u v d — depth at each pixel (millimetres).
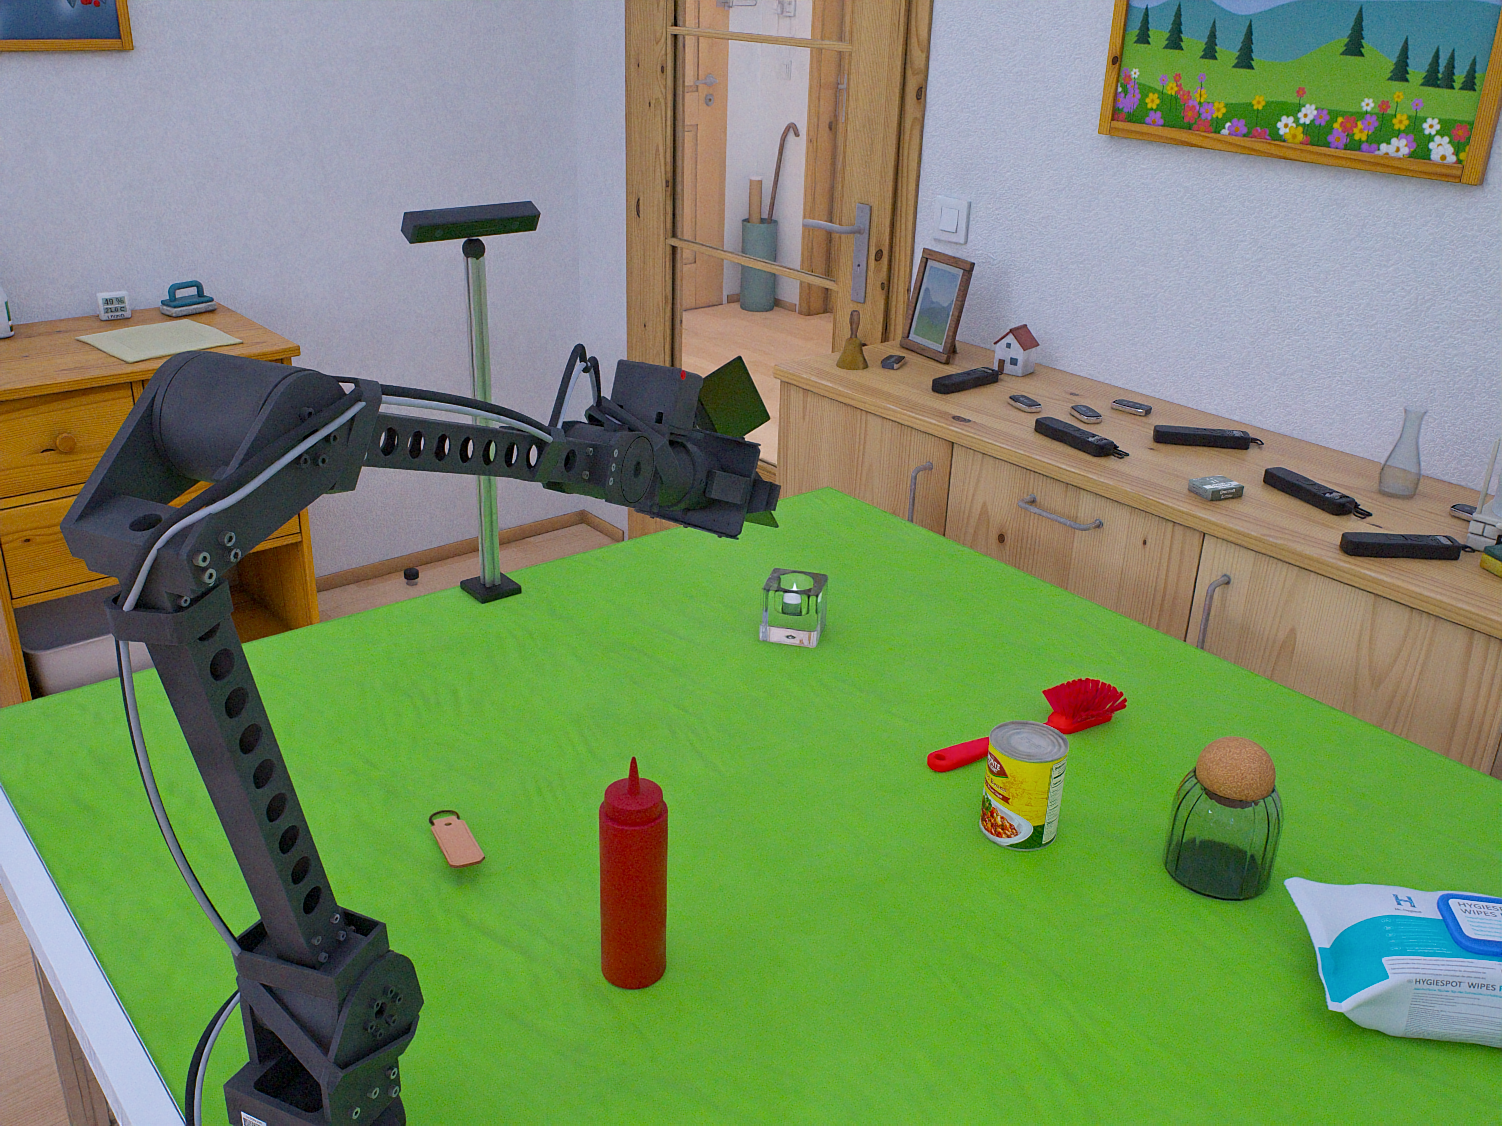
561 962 1154
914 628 1757
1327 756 1501
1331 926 1159
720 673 1629
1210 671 1676
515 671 1617
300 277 3284
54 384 2538
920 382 2483
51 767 1398
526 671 1618
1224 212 2264
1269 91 2141
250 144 3107
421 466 849
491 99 3452
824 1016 1105
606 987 1128
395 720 1506
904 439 2355
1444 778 1468
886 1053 1070
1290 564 1845
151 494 722
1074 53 2411
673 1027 1088
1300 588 1842
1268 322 2251
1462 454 2061
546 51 3506
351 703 1536
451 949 1164
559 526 4028
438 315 3556
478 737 1479
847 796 1398
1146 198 2370
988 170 2619
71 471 2631
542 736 1485
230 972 1129
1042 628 1770
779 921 1213
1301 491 1982
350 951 864
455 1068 1041
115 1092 1013
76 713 1497
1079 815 1380
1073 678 1647
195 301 3016
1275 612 1880
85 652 2853
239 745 791
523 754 1451
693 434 1171
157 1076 1028
